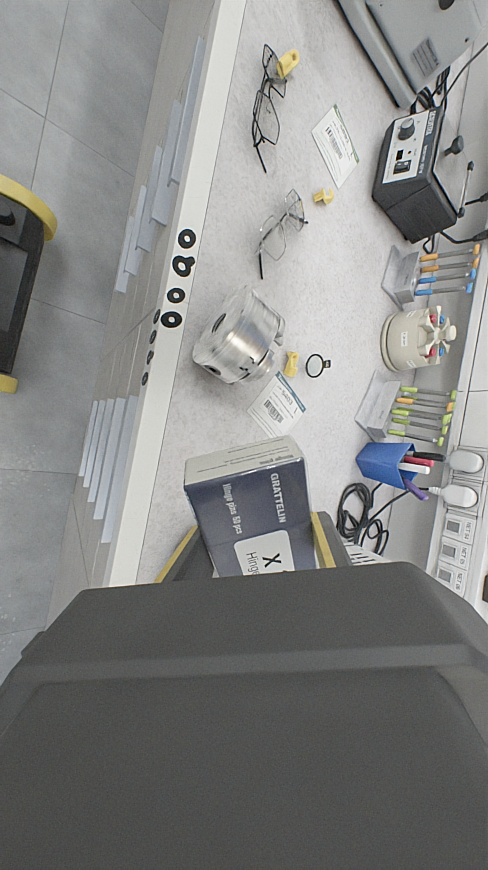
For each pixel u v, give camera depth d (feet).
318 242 1.477
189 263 1.100
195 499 0.372
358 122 1.563
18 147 2.997
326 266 1.526
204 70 1.115
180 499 1.172
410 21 1.400
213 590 0.233
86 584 1.751
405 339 1.748
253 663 0.172
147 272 1.760
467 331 1.769
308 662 0.167
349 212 1.589
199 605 0.220
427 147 1.497
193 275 1.116
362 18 1.401
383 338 1.846
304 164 1.377
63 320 3.353
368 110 1.600
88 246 3.426
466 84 2.204
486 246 1.756
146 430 1.068
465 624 0.181
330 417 1.658
